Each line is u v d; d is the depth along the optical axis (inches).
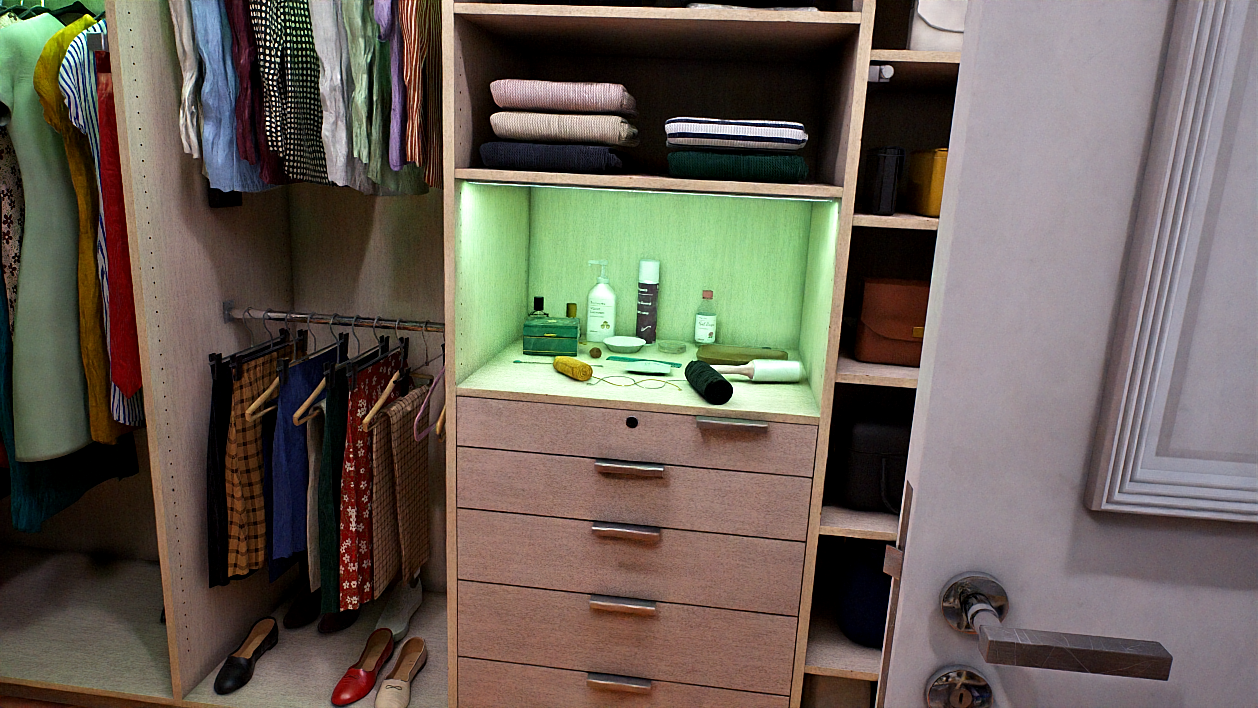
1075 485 24.46
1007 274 23.27
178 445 73.03
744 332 84.84
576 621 68.83
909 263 81.09
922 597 25.79
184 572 75.17
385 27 61.91
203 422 76.32
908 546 25.53
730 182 59.07
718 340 85.39
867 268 81.73
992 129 22.43
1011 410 24.14
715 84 79.65
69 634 85.39
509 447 66.01
